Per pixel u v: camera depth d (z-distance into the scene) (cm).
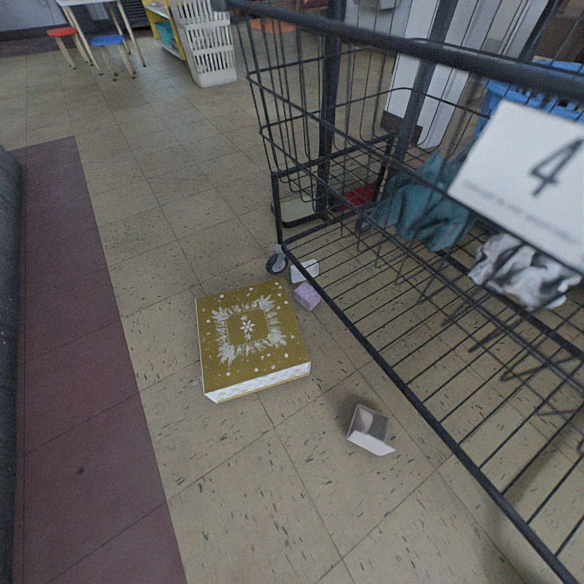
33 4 359.2
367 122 179.1
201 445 66.5
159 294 95.5
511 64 17.1
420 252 104.9
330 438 66.7
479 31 114.3
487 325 84.8
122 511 59.1
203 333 72.4
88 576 53.2
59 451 66.5
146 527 57.4
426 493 59.7
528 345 26.8
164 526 57.4
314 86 225.0
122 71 265.9
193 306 92.0
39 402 73.8
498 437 66.0
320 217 97.9
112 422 70.2
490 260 43.7
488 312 29.1
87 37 370.1
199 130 178.0
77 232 117.4
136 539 56.3
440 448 64.9
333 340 82.9
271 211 123.0
